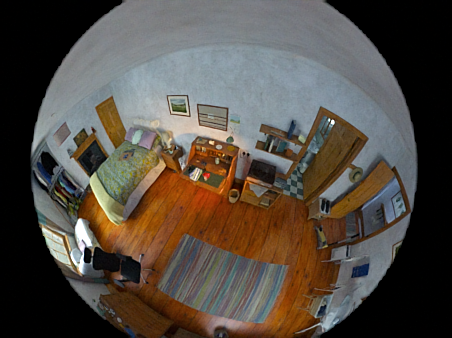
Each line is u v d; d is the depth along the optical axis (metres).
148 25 0.167
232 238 1.946
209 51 0.996
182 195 2.496
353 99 0.629
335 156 1.512
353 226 1.679
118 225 1.650
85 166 1.984
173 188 2.596
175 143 2.654
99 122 2.155
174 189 2.580
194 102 1.677
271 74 0.997
